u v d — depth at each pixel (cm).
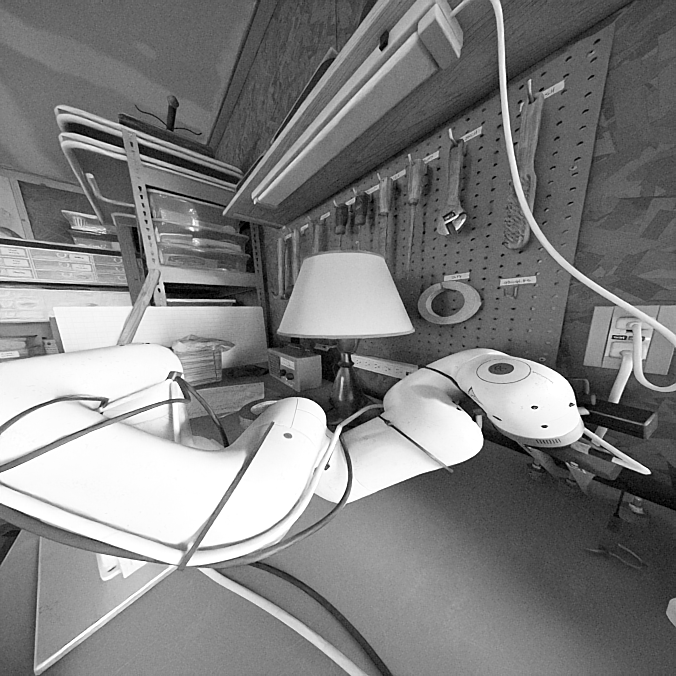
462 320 42.4
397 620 18.0
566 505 28.2
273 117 91.6
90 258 176.8
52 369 16.7
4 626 18.1
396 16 28.5
